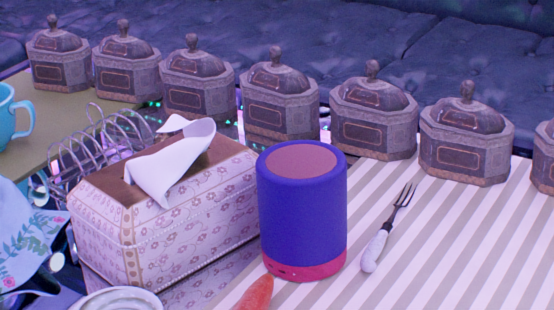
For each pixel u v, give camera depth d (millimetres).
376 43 1923
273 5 2269
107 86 1259
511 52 1851
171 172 805
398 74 1757
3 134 1098
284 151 839
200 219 846
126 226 790
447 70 1764
